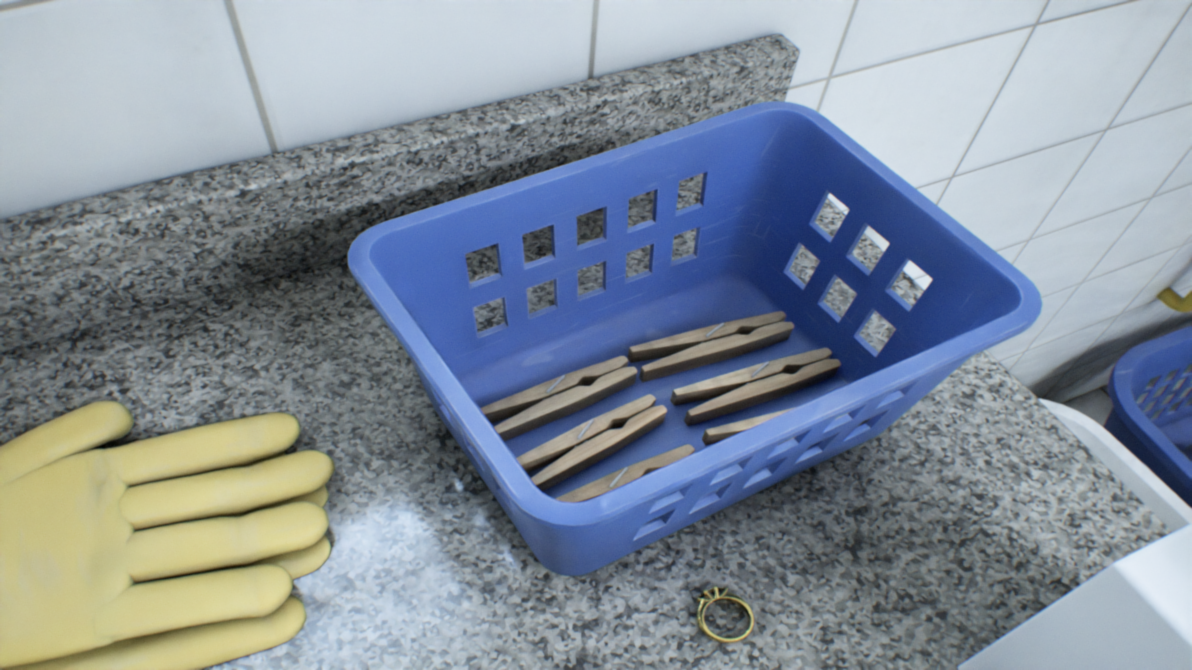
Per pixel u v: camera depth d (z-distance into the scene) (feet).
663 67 1.596
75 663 1.140
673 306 1.541
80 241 1.326
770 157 1.398
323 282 1.555
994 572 1.288
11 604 1.146
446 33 1.389
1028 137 2.405
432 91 1.465
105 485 1.256
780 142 1.377
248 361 1.449
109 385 1.410
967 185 2.478
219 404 1.398
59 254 1.328
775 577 1.269
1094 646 0.949
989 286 1.180
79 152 1.293
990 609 1.254
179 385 1.416
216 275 1.491
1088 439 3.833
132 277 1.421
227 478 1.281
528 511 0.931
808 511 1.332
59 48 1.161
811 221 1.403
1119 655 0.921
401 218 1.171
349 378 1.438
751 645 1.209
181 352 1.454
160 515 1.234
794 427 1.004
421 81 1.441
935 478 1.376
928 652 1.214
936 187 2.415
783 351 1.493
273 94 1.349
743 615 1.234
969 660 1.169
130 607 1.151
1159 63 2.381
